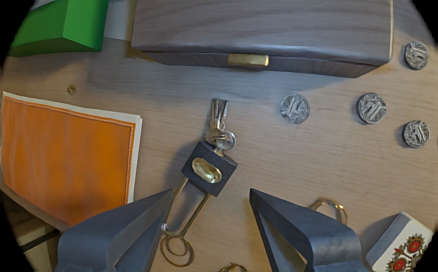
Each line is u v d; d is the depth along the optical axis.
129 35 0.204
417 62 0.145
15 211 1.461
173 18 0.135
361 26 0.109
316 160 0.174
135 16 0.142
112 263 0.063
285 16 0.119
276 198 0.114
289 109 0.172
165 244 0.216
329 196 0.174
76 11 0.172
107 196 0.220
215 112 0.186
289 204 0.103
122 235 0.071
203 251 0.206
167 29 0.137
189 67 0.193
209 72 0.189
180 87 0.197
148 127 0.208
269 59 0.142
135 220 0.081
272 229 0.112
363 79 0.160
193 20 0.132
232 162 0.179
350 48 0.112
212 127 0.188
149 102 0.206
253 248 0.193
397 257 0.148
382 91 0.157
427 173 0.152
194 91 0.194
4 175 0.278
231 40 0.128
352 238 0.067
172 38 0.136
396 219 0.160
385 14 0.105
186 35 0.134
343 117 0.166
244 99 0.184
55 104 0.232
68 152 0.230
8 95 0.260
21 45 0.188
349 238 0.067
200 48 0.136
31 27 0.178
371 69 0.128
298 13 0.117
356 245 0.066
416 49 0.143
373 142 0.162
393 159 0.159
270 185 0.185
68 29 0.169
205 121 0.194
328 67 0.141
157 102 0.204
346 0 0.110
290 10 0.118
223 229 0.199
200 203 0.189
